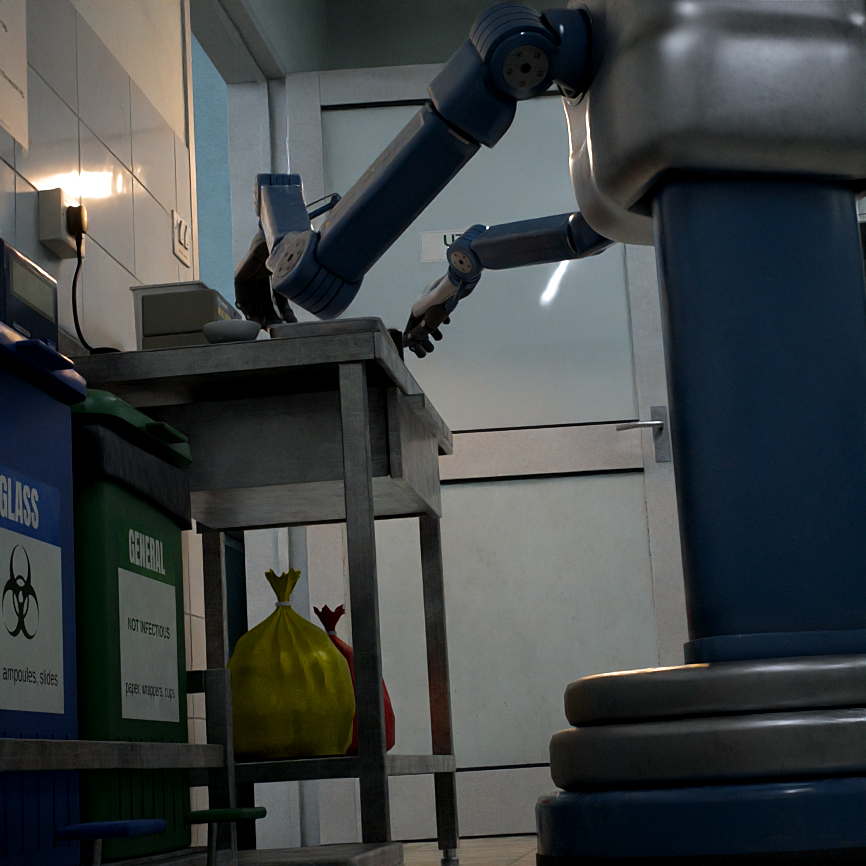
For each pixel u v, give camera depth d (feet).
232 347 8.527
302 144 15.512
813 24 7.558
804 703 6.916
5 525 4.706
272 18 15.567
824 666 6.944
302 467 9.010
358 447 8.396
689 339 7.393
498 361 15.152
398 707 14.606
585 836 7.093
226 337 8.622
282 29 15.992
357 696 8.180
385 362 8.533
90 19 10.151
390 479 9.145
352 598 8.267
